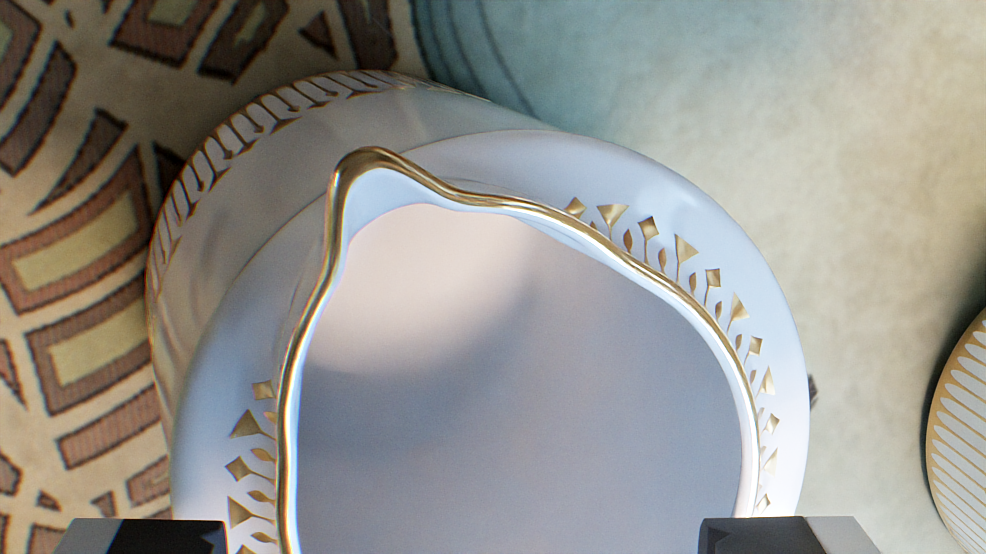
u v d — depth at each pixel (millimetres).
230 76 261
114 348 265
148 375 269
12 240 252
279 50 263
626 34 289
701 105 299
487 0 276
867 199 319
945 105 320
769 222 312
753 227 311
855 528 173
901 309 329
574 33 285
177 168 262
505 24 279
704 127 300
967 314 336
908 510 344
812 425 329
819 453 331
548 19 282
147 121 257
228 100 262
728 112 301
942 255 330
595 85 289
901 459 340
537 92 285
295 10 262
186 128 260
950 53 317
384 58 271
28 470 264
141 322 266
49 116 249
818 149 311
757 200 309
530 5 280
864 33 308
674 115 297
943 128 321
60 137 251
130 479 273
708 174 303
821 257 318
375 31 269
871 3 307
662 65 293
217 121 262
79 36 248
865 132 314
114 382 267
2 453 261
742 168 306
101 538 154
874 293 326
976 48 319
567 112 288
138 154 258
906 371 334
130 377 268
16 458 263
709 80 298
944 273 331
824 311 322
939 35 315
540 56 283
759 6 298
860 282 324
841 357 327
